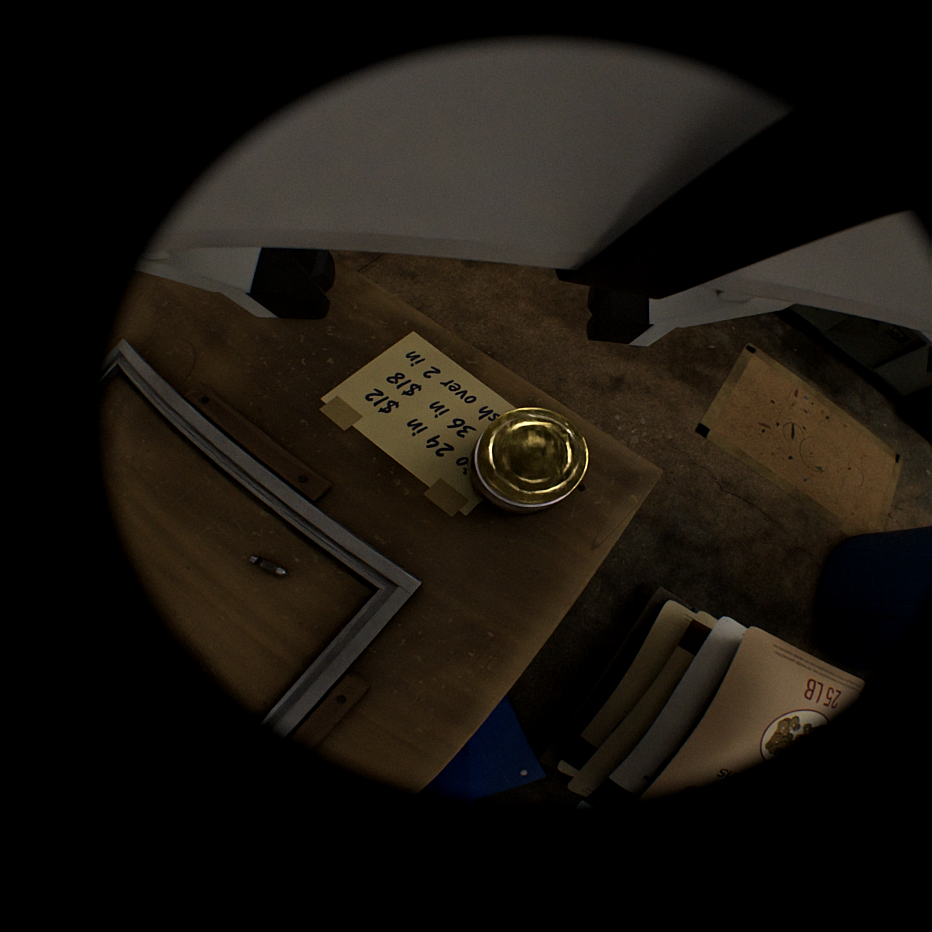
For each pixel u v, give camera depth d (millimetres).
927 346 1332
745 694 609
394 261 1400
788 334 1666
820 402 1560
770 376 1550
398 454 322
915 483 1527
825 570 1265
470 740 907
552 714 979
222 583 260
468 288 1417
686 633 870
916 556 965
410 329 366
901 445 1584
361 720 246
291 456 296
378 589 283
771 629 1177
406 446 325
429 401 343
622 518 340
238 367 320
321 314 81
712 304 66
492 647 283
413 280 1385
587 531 330
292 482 289
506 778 880
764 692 601
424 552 299
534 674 1011
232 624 251
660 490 1278
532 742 930
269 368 326
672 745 649
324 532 280
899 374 1513
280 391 321
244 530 277
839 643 1127
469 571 301
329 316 354
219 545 269
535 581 307
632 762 650
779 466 1403
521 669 281
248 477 287
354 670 259
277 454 294
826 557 1309
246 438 293
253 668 243
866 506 1423
